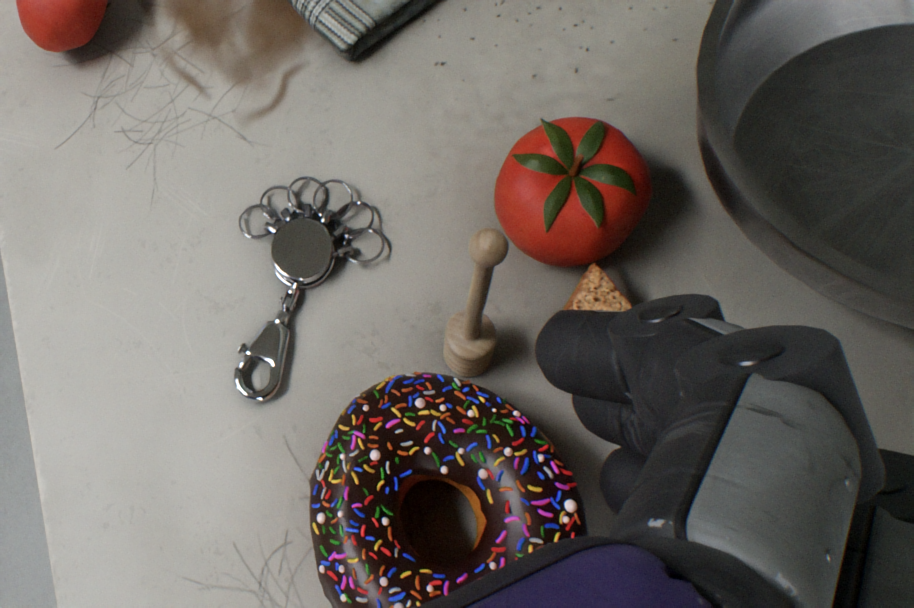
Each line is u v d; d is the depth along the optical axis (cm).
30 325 43.9
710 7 37.3
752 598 10.5
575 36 39.0
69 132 47.6
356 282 38.4
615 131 32.8
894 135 32.7
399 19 41.8
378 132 40.8
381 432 31.2
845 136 33.3
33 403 42.1
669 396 16.6
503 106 39.0
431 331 36.4
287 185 41.5
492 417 30.2
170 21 48.0
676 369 15.8
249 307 39.8
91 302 43.0
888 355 30.6
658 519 11.9
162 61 47.1
